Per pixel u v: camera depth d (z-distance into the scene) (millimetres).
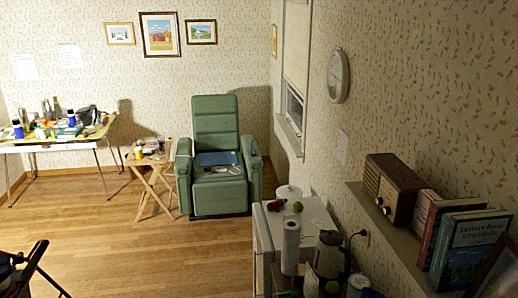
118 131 4276
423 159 1266
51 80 3936
